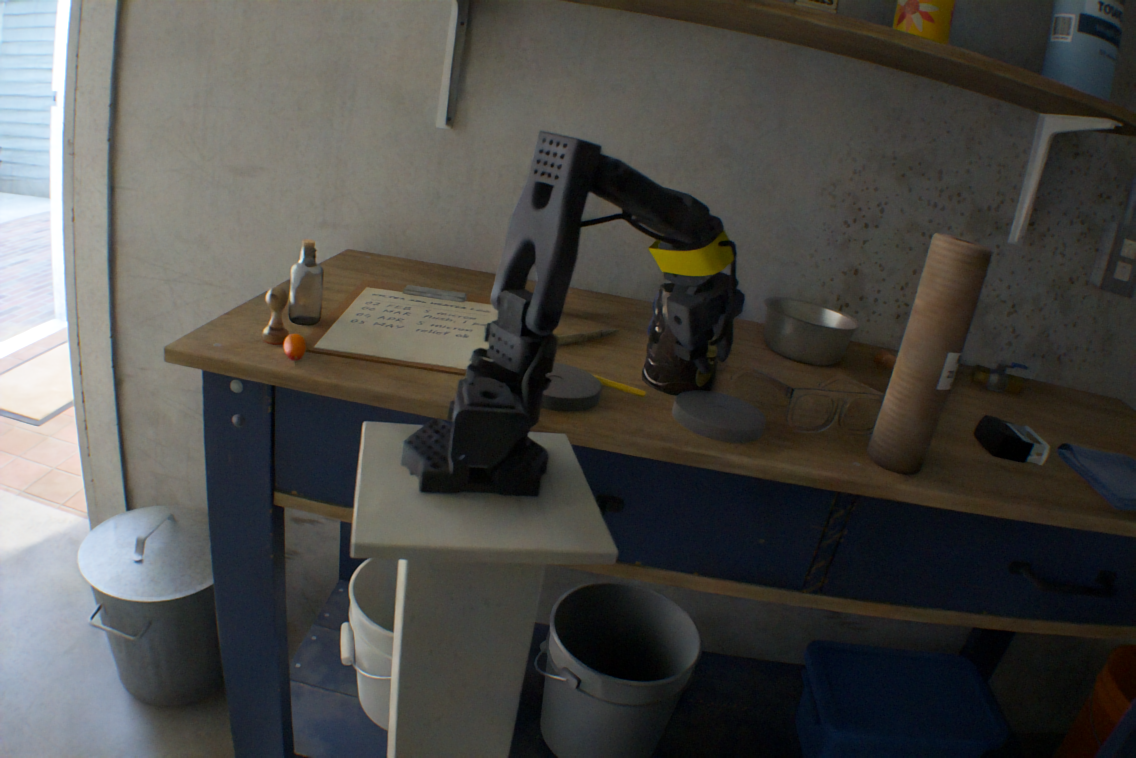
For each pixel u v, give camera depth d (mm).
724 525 766
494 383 524
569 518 504
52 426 2123
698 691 1300
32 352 2596
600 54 1106
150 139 1223
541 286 514
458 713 556
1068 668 1408
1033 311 1159
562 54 1112
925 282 676
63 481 1865
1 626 1311
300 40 1141
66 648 1317
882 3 1026
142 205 1268
